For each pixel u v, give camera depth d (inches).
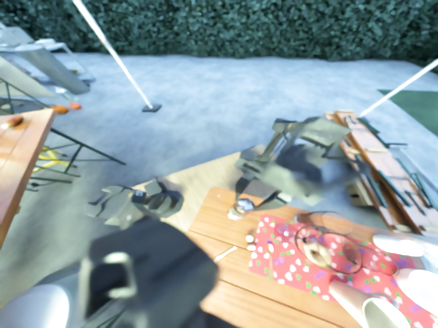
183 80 118.65
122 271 3.75
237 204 8.46
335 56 145.40
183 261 3.06
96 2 122.27
